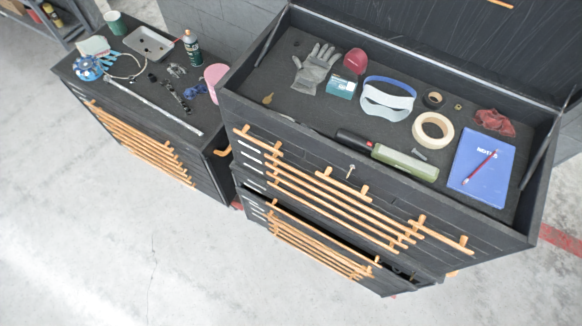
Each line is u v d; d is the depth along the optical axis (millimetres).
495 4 808
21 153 2405
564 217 2297
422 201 822
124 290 1992
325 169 961
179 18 2182
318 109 981
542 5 758
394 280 1322
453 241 909
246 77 1030
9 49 2876
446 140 915
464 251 843
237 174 1391
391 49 1012
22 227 2152
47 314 1919
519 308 2010
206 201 2273
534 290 2062
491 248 832
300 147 931
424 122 971
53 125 2525
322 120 963
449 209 787
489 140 934
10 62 2807
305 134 857
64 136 2482
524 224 782
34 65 2800
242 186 1488
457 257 977
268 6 1689
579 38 774
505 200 861
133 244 2122
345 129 951
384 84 1035
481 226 775
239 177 1411
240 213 2240
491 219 761
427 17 927
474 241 848
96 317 1919
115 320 1915
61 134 2490
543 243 2205
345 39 1073
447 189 871
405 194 838
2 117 2545
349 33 1045
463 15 870
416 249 1090
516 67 911
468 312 1991
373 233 1177
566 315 1999
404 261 1182
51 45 2913
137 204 2249
